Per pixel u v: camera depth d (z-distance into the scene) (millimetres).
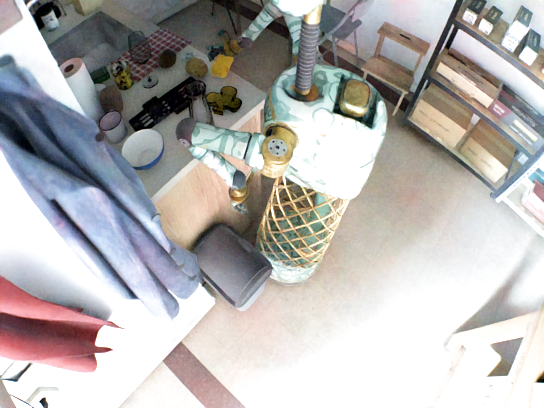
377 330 1658
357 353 1601
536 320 963
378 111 760
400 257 1853
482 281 1787
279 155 731
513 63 1368
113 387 1223
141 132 997
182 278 694
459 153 2111
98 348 726
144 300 622
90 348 674
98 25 1482
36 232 467
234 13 2938
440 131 2119
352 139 744
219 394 1486
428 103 2042
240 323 1660
